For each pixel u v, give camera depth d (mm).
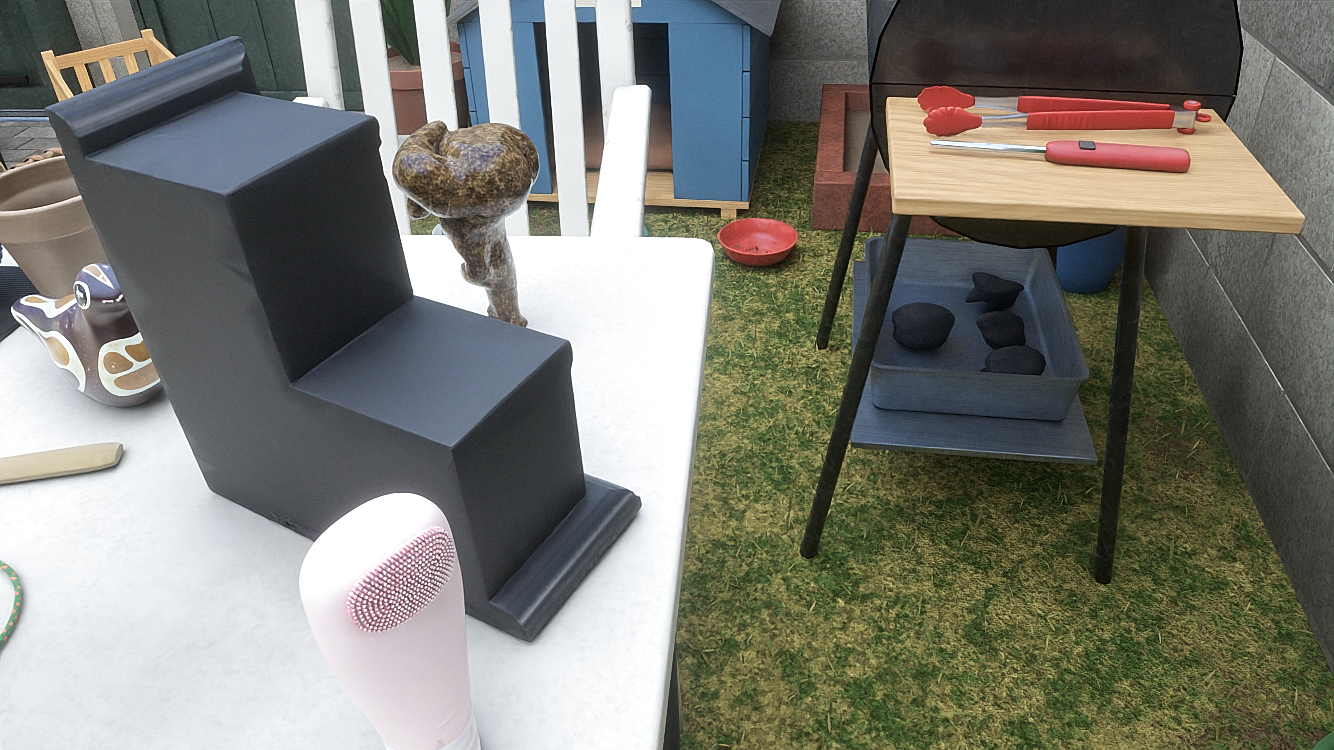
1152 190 815
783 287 2134
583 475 496
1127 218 795
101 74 3259
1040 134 925
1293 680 1240
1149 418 1708
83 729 418
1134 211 791
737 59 2185
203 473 538
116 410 618
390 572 311
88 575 496
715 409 1778
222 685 437
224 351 444
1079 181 834
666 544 502
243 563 501
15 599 477
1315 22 1394
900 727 1215
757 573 1441
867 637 1335
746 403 1789
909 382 1371
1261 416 1509
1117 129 915
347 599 306
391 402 417
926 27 980
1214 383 1703
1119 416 1234
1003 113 974
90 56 2708
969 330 1576
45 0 3034
